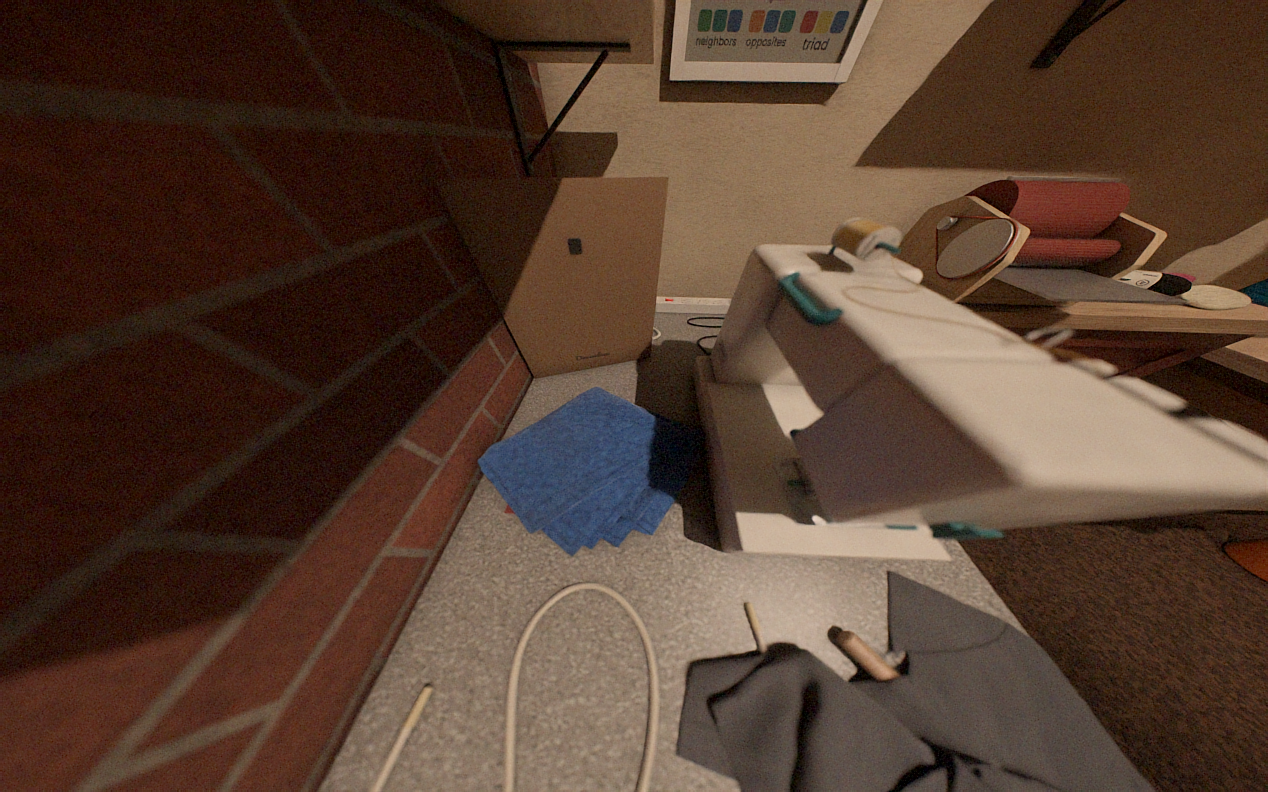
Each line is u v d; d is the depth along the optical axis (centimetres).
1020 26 41.5
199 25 12.4
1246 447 10.4
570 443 37.7
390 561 24.0
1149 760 60.9
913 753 19.3
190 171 12.4
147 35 11.1
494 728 21.2
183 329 12.5
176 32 11.8
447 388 29.8
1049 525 98.9
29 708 9.7
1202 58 43.4
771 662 23.3
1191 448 10.2
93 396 10.5
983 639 25.3
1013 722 21.6
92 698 10.9
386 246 21.9
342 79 18.1
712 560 30.0
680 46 43.3
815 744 19.0
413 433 25.6
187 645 13.1
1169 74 44.9
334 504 19.2
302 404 17.0
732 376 39.1
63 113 9.7
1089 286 45.7
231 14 13.3
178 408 12.5
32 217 9.3
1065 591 84.1
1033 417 11.3
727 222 66.7
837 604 27.2
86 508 10.5
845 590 28.1
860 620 26.3
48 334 9.6
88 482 10.5
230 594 14.5
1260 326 53.1
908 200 61.4
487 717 21.6
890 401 14.6
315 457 17.9
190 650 13.2
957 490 11.5
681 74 45.8
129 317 11.1
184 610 13.0
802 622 26.2
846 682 21.7
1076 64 44.4
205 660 13.7
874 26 42.0
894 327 16.9
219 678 14.3
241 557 14.8
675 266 77.1
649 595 27.6
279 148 15.3
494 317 38.3
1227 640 76.1
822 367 20.2
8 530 9.2
